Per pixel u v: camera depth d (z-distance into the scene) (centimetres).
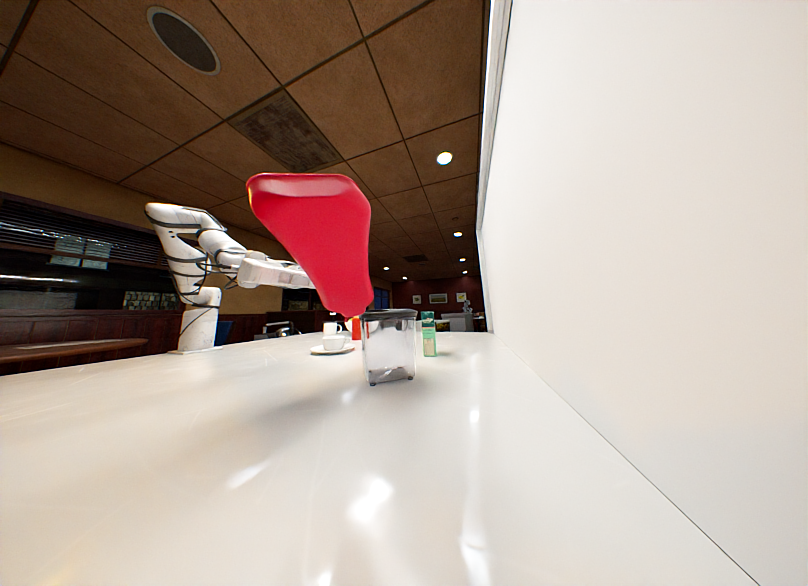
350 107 129.2
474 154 170.6
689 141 9.3
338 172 188.0
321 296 17.4
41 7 84.8
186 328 67.7
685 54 9.1
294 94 120.7
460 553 9.8
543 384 31.4
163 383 36.6
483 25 94.0
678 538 10.2
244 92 119.0
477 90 121.1
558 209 22.3
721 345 8.8
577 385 22.0
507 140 40.6
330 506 12.3
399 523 11.2
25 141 147.5
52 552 10.2
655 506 11.8
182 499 13.1
